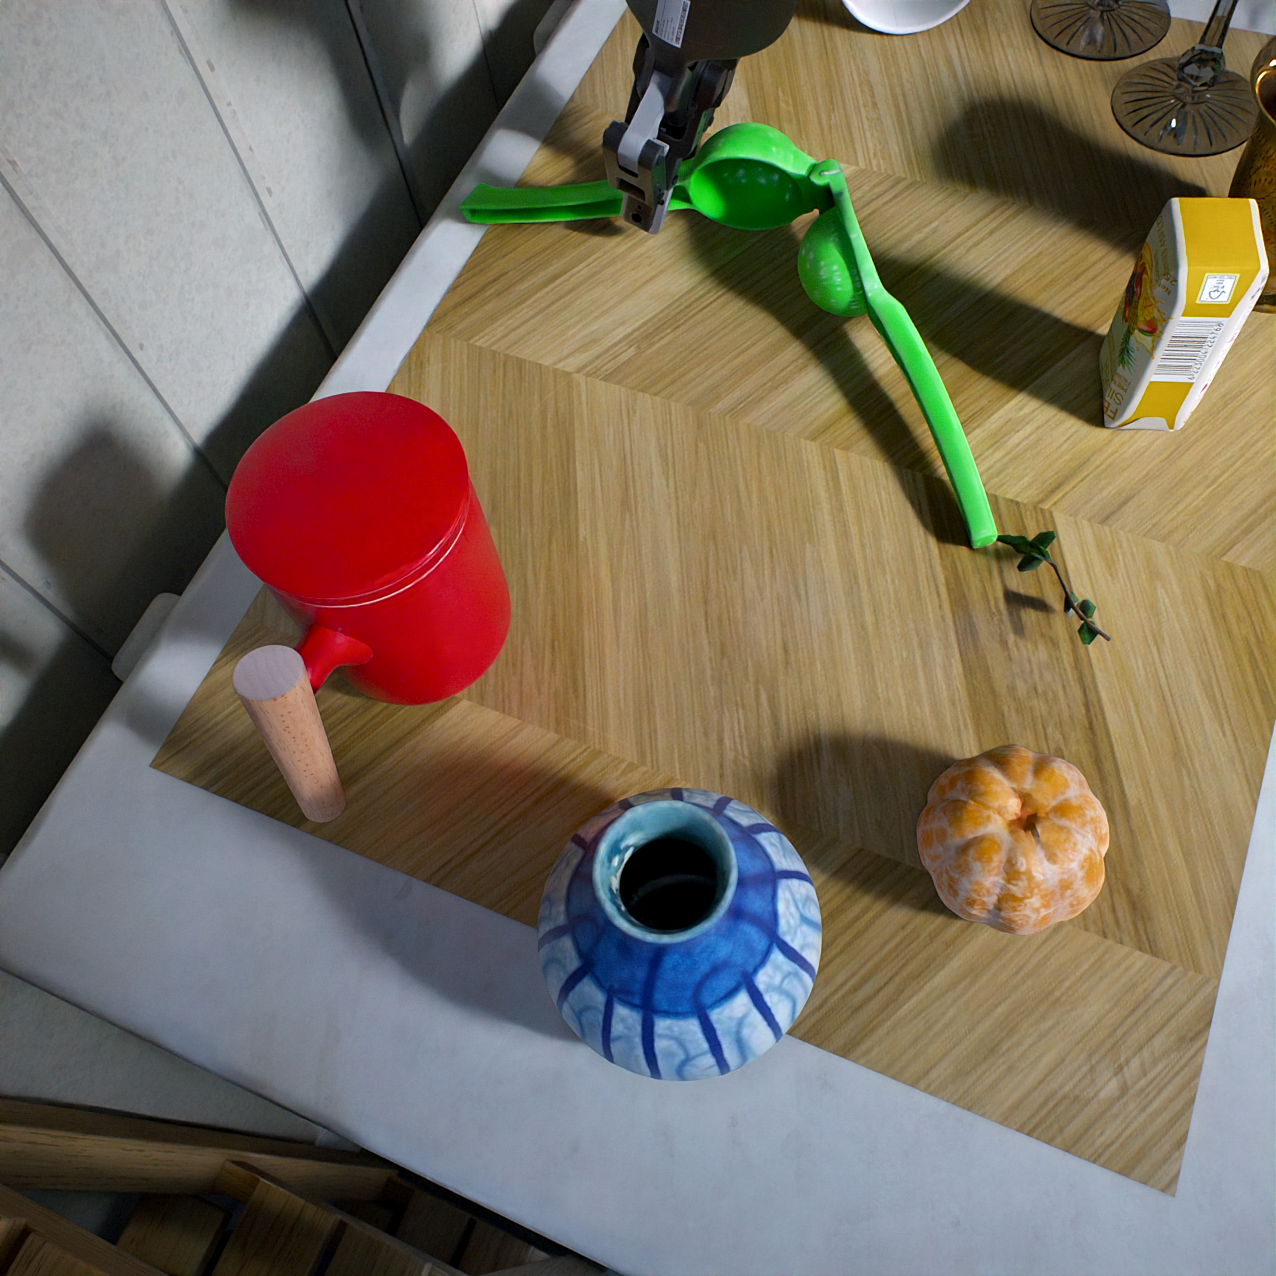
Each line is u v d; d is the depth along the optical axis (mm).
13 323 495
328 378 584
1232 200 450
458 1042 433
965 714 473
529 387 567
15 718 570
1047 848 389
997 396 542
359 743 490
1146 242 467
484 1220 1145
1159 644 480
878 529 515
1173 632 481
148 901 468
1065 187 596
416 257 614
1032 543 492
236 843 476
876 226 595
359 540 391
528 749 482
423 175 753
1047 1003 421
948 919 437
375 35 659
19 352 502
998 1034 418
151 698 509
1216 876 436
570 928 363
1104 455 522
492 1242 1125
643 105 482
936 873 410
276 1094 434
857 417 543
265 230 627
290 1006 444
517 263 604
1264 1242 383
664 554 518
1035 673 478
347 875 466
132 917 465
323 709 498
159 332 577
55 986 460
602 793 471
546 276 598
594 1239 402
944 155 613
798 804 462
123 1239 774
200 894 467
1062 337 554
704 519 525
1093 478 518
